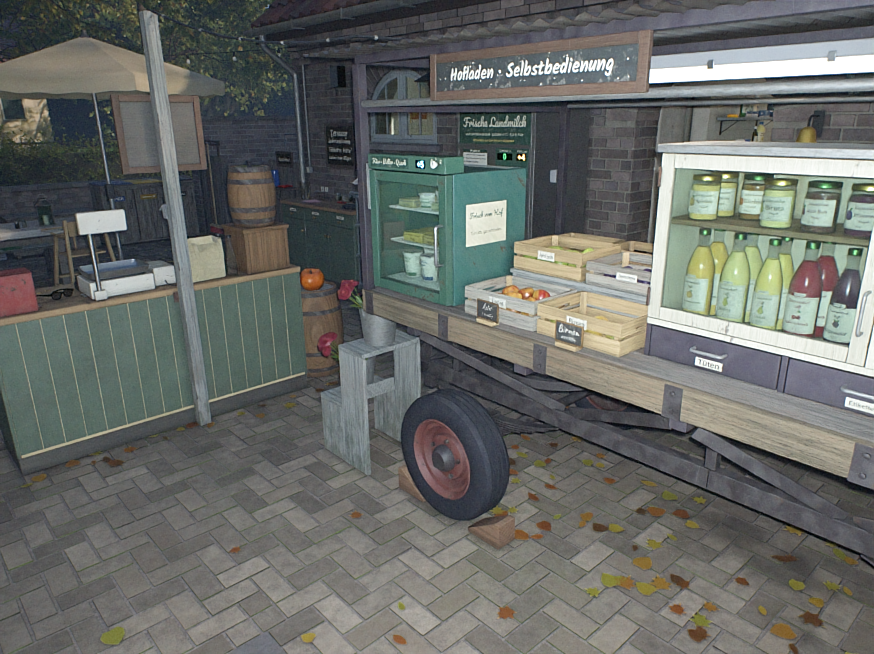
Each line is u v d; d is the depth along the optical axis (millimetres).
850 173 1613
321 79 7386
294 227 7433
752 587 2562
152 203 9842
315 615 2437
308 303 4506
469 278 2702
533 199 4644
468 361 2868
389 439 3771
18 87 5720
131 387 3698
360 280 6550
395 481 3334
